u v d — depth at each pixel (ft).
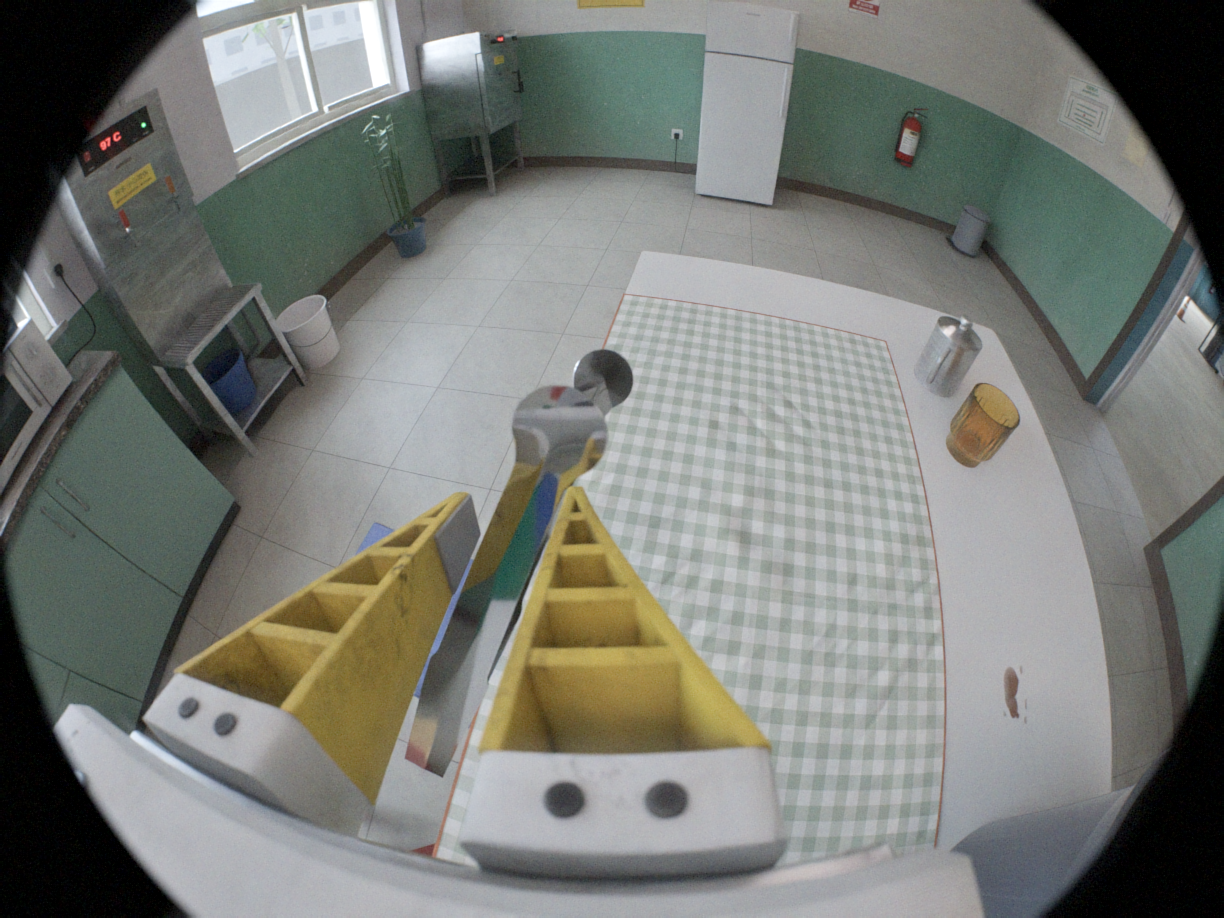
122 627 2.508
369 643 0.228
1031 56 4.533
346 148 6.250
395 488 4.661
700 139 8.140
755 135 7.760
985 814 0.877
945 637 1.295
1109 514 4.159
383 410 5.375
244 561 4.047
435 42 6.499
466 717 0.442
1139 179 3.061
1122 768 2.084
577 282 6.997
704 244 7.846
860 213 9.529
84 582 2.092
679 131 9.588
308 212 6.002
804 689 1.242
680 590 1.461
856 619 1.368
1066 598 1.303
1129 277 4.012
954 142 7.467
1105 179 3.983
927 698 1.172
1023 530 1.525
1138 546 3.770
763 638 1.352
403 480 4.724
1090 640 1.164
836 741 1.131
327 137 5.687
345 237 7.137
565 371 5.701
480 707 1.228
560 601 0.243
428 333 6.307
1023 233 7.232
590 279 7.046
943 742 1.070
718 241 7.945
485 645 0.370
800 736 1.153
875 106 7.605
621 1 6.958
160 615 3.049
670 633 0.209
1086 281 5.269
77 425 2.007
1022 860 0.502
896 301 2.552
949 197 8.697
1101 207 4.344
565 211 8.864
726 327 2.293
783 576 1.478
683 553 1.542
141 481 2.838
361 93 6.262
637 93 8.969
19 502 1.360
